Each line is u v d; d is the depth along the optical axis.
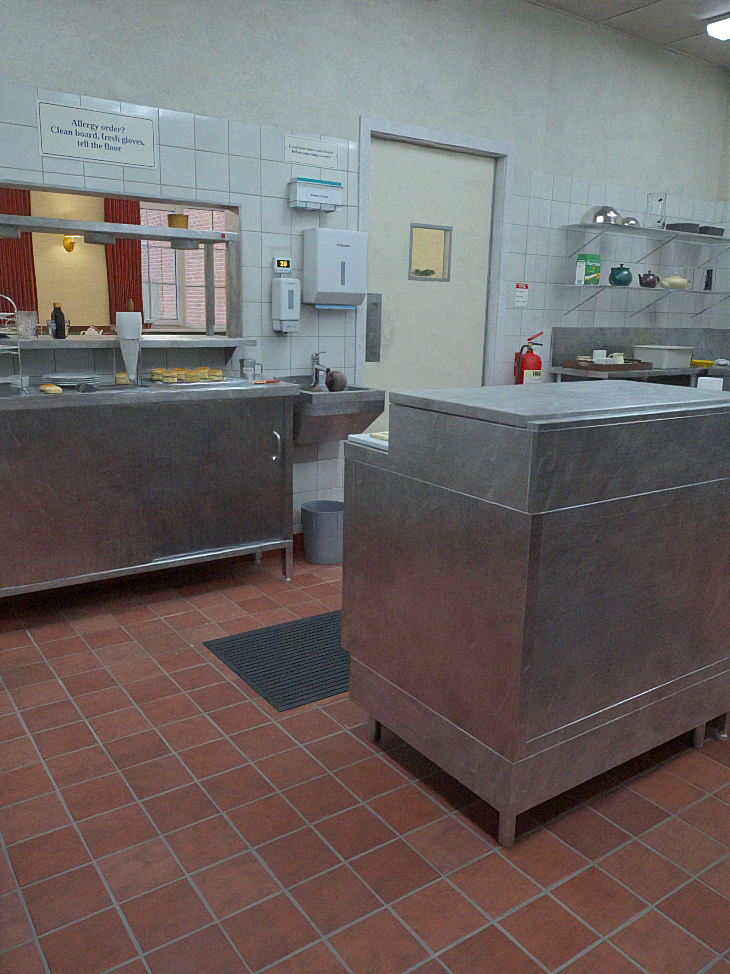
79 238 8.006
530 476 1.583
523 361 4.490
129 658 2.761
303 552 3.991
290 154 3.536
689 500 1.919
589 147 4.620
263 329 3.635
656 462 1.805
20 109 2.890
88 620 3.077
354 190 3.767
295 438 3.696
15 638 2.900
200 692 2.533
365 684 2.182
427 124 3.933
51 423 2.823
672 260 5.282
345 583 2.217
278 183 3.534
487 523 1.702
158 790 2.020
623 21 4.400
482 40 4.025
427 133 3.927
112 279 8.174
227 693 2.531
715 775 2.148
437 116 3.958
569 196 4.605
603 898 1.688
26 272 7.690
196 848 1.811
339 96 3.623
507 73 4.160
